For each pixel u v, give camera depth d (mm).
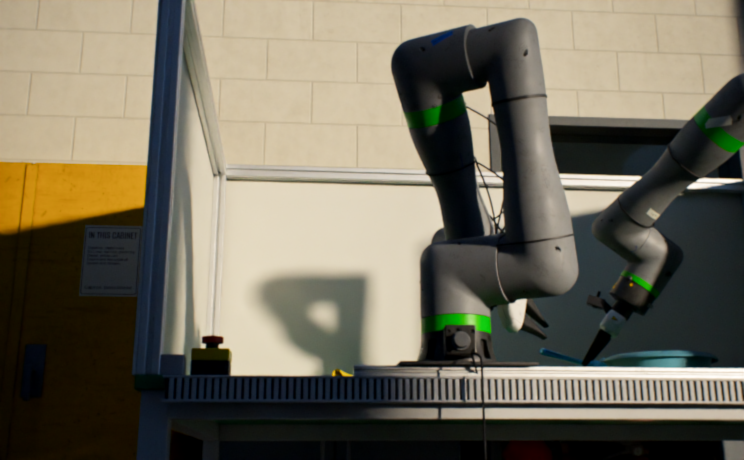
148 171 1604
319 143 3870
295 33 4004
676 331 2987
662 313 2999
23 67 3847
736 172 4051
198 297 2529
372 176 2981
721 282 3052
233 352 2814
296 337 2847
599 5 4180
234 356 2810
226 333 2827
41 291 3095
